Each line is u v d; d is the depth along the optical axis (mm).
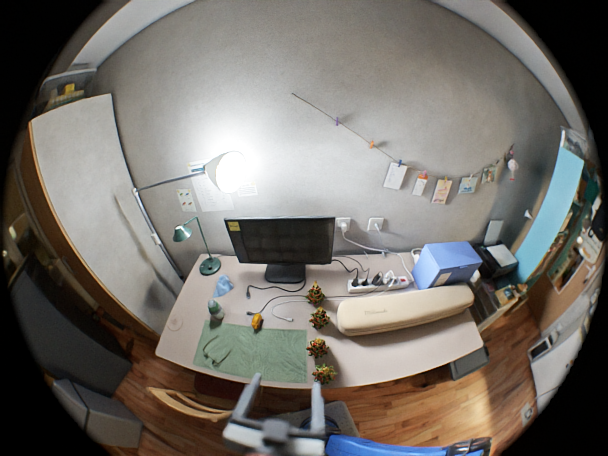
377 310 664
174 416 611
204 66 503
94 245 521
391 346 609
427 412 635
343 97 608
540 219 543
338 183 842
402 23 356
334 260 1046
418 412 662
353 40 450
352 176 817
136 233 855
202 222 996
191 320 718
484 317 799
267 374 546
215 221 990
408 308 649
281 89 595
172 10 256
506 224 935
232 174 745
